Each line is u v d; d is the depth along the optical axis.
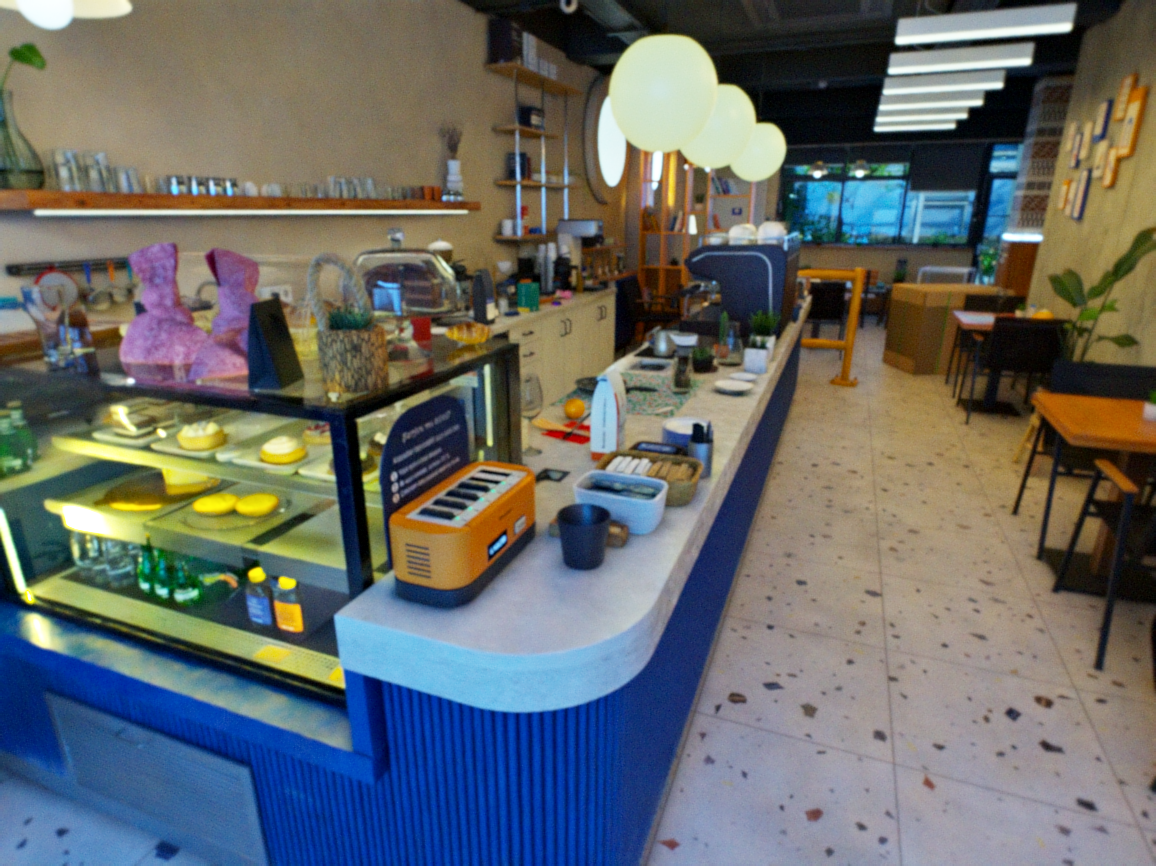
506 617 1.167
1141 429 2.678
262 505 1.690
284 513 1.713
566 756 1.210
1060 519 3.614
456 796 1.269
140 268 1.439
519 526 1.344
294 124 3.384
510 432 1.771
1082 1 4.841
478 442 4.091
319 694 1.399
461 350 1.751
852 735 2.125
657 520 1.495
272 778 1.471
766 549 3.293
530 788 1.211
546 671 1.082
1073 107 5.579
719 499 1.844
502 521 1.279
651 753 1.586
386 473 1.189
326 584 1.482
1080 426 2.715
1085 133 5.079
